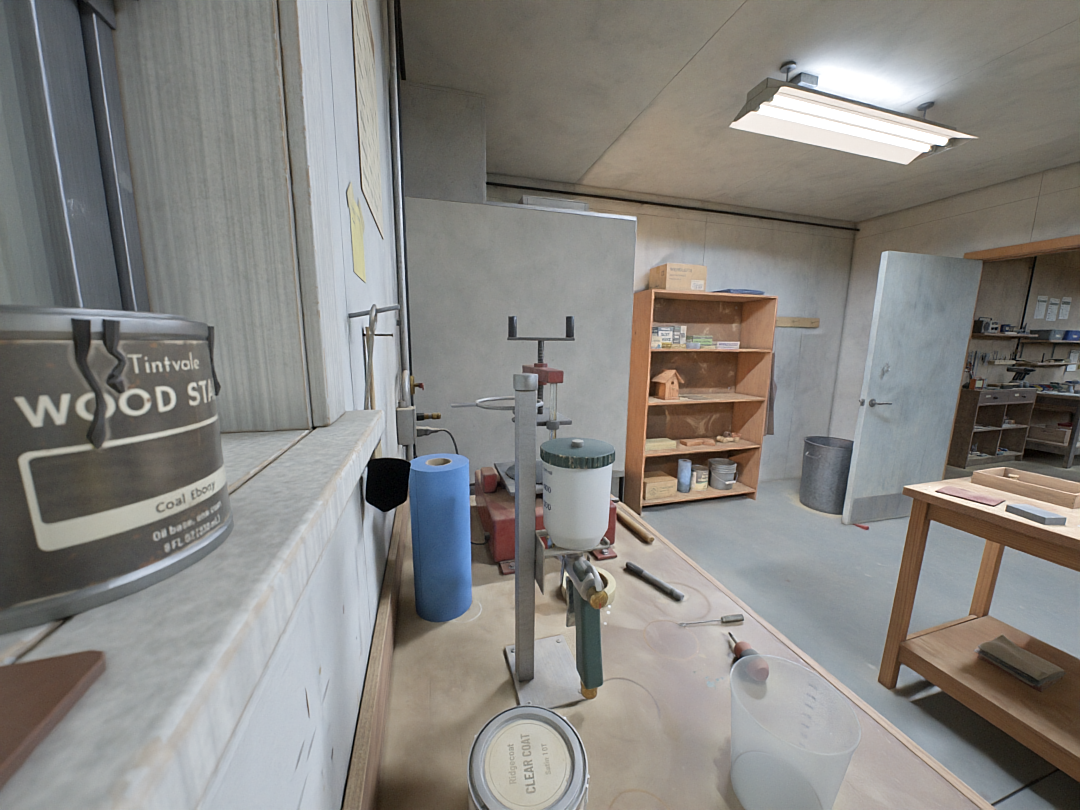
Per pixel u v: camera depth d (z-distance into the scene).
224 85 0.243
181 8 0.231
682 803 0.403
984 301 4.392
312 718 0.267
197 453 0.115
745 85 1.758
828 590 2.164
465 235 1.296
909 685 1.547
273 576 0.110
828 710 0.407
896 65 1.607
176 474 0.108
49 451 0.086
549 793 0.312
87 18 0.211
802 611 1.991
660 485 3.190
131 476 0.098
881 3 1.312
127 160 0.235
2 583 0.083
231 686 0.083
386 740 0.467
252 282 0.265
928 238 3.152
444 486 0.631
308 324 0.284
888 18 1.373
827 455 3.101
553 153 2.423
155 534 0.103
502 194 2.763
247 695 0.089
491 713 0.503
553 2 1.337
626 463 3.291
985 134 2.110
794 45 1.514
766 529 2.888
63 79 0.197
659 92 1.819
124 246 0.232
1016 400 4.400
